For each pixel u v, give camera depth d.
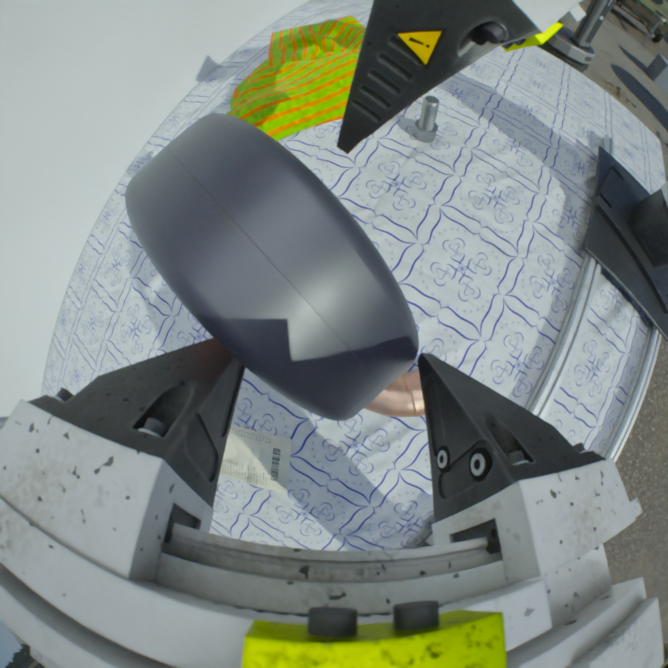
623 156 0.229
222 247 0.052
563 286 0.248
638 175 0.223
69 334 0.357
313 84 0.285
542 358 0.249
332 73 0.276
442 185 0.278
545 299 0.252
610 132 0.234
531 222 0.259
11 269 0.233
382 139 0.292
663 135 0.750
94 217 0.355
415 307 0.275
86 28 0.109
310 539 0.273
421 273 0.276
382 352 0.075
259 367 0.061
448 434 0.071
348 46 0.306
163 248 0.051
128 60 0.210
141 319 0.326
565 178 0.251
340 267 0.059
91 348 0.343
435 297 0.272
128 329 0.329
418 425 0.266
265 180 0.052
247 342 0.057
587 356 0.238
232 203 0.052
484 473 0.050
